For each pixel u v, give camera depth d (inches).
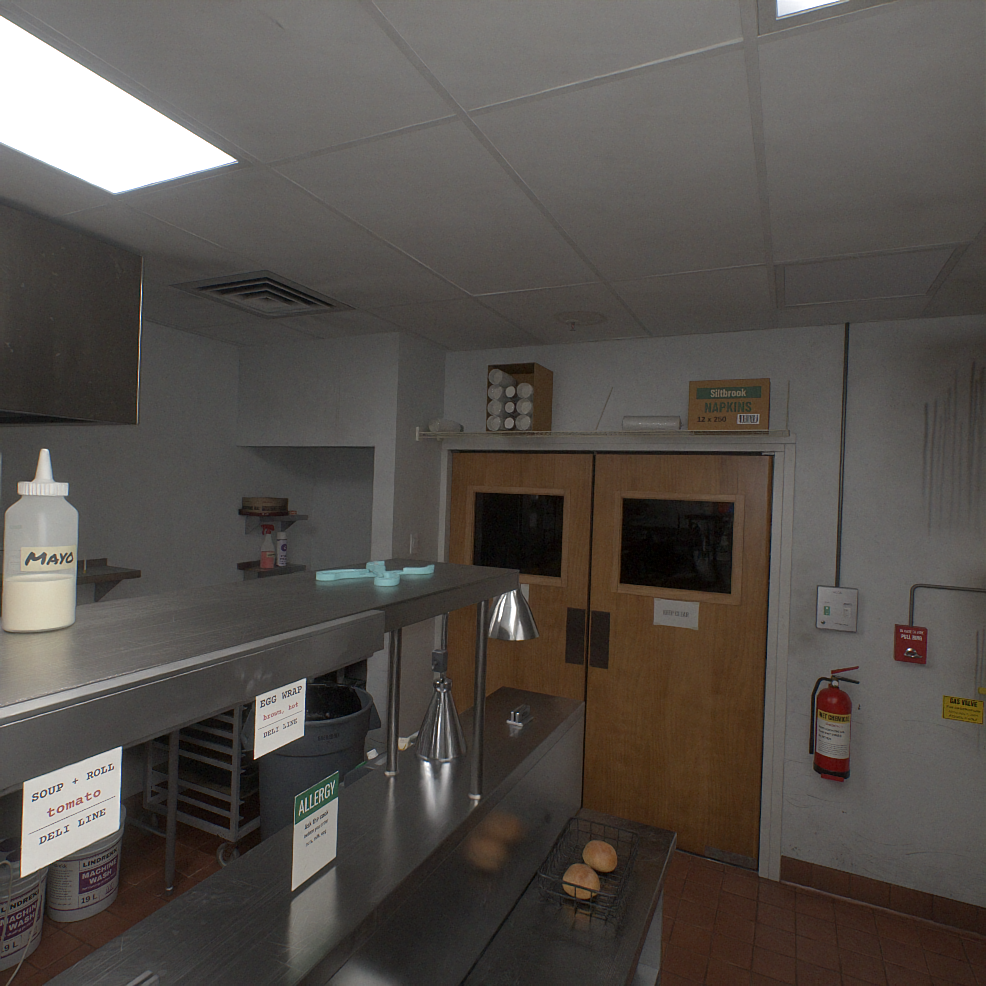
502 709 72.69
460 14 44.42
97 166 68.29
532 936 54.14
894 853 113.90
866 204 70.57
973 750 109.07
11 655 22.87
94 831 20.40
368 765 64.41
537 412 134.60
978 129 55.76
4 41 48.94
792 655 121.45
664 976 96.76
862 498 116.69
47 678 20.46
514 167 65.25
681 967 98.75
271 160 65.53
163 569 140.67
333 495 180.64
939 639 111.35
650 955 72.11
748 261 88.92
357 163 65.54
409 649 145.20
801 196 69.23
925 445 112.56
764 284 98.19
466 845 48.81
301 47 48.30
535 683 145.30
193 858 122.44
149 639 25.80
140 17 45.75
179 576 144.43
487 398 137.36
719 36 45.86
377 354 139.54
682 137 58.69
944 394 111.43
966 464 109.95
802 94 51.79
